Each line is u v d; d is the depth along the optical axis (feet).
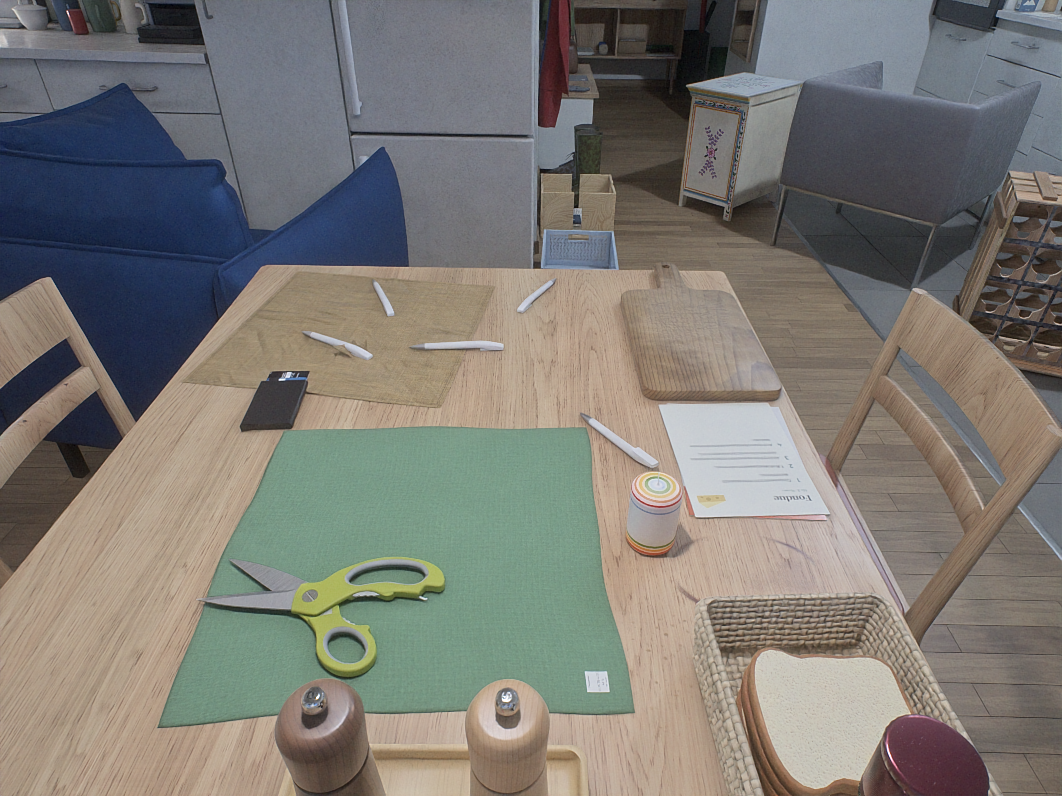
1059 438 2.622
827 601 1.908
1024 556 5.584
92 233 4.781
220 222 4.692
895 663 1.833
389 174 6.584
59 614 2.098
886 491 6.185
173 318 4.728
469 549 2.324
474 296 3.862
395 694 1.890
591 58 20.340
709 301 3.732
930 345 3.522
